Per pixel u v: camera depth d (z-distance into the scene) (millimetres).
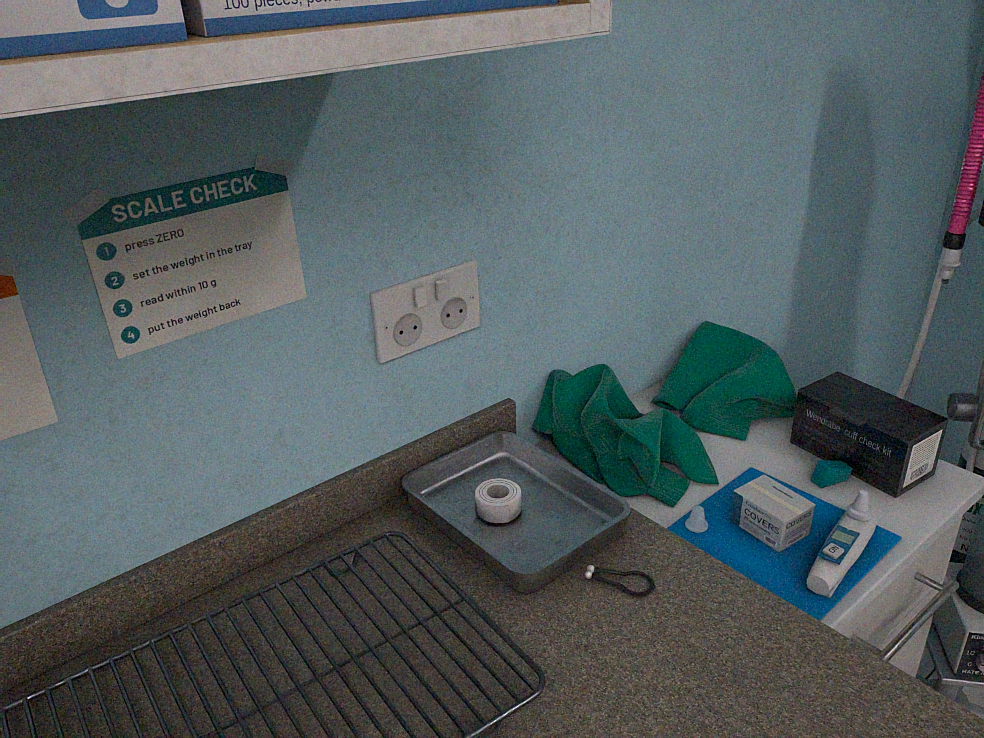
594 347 1169
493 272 991
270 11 427
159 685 753
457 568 879
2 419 683
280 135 757
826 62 1306
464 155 903
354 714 718
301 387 868
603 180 1062
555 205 1021
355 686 744
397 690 739
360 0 453
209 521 850
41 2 358
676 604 821
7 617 745
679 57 1076
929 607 977
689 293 1278
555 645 779
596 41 972
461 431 1025
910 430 996
